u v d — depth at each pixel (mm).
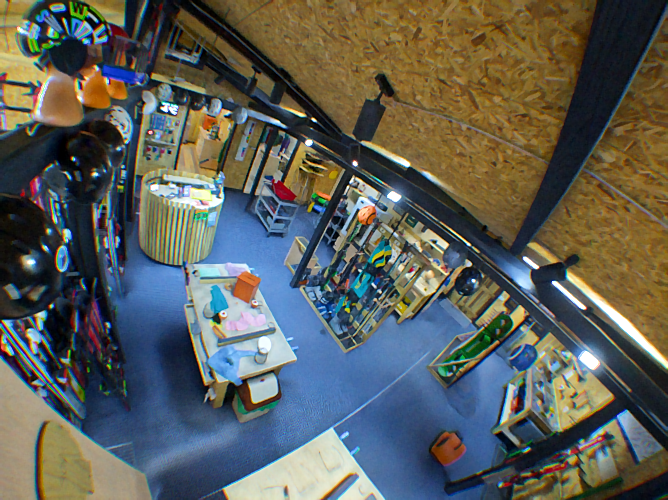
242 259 3868
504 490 1845
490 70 469
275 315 3196
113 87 846
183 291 2684
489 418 3056
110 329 1300
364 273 3482
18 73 1017
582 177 496
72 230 839
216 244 3841
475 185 1254
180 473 1140
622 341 1460
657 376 807
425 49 568
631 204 381
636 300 589
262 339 1769
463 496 1742
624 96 206
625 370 737
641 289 525
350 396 2591
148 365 1716
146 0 363
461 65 531
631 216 404
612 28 126
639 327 663
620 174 359
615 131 297
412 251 2929
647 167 275
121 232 2243
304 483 950
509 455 2308
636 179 322
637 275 511
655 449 734
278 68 1663
